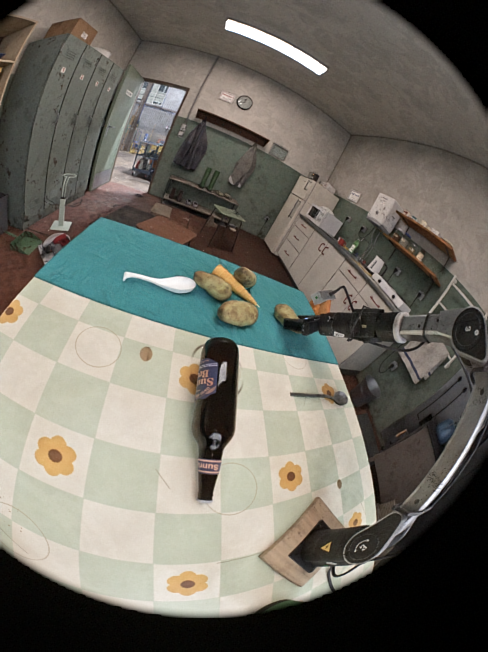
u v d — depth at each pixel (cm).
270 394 34.1
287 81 195.7
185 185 333.9
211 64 200.3
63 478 12.0
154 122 905.3
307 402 35.1
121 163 494.3
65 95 96.3
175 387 29.0
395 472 47.5
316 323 42.2
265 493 18.3
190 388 29.8
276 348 44.9
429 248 116.0
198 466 18.8
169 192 341.1
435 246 108.3
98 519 9.6
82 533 6.9
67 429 17.3
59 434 16.2
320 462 23.9
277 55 135.0
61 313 29.6
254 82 218.1
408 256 137.3
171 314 40.7
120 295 38.8
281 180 322.0
